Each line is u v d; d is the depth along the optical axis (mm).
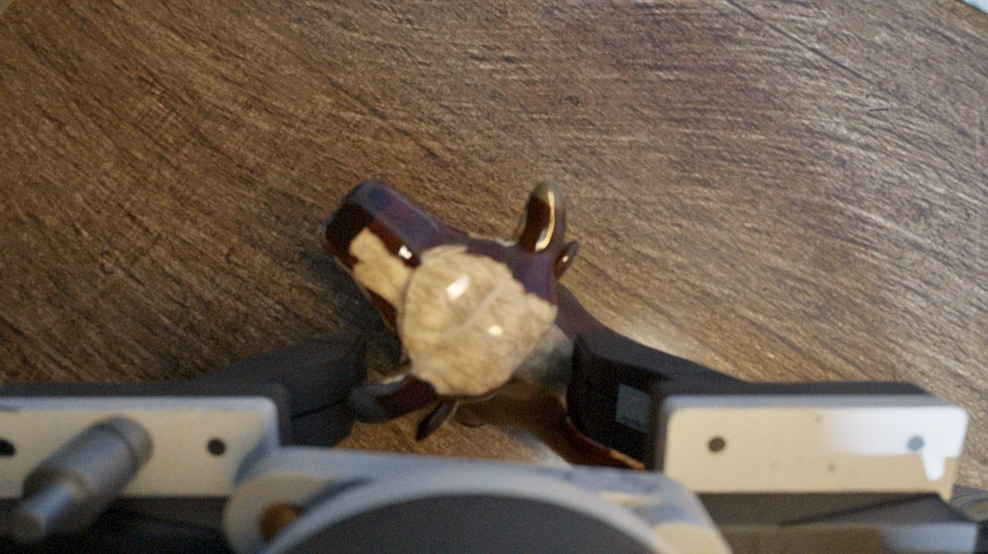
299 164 256
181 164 255
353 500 56
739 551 78
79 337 242
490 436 241
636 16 273
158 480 82
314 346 142
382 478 63
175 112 258
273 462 65
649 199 259
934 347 253
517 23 270
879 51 274
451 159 259
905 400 85
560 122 263
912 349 252
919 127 269
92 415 80
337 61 265
